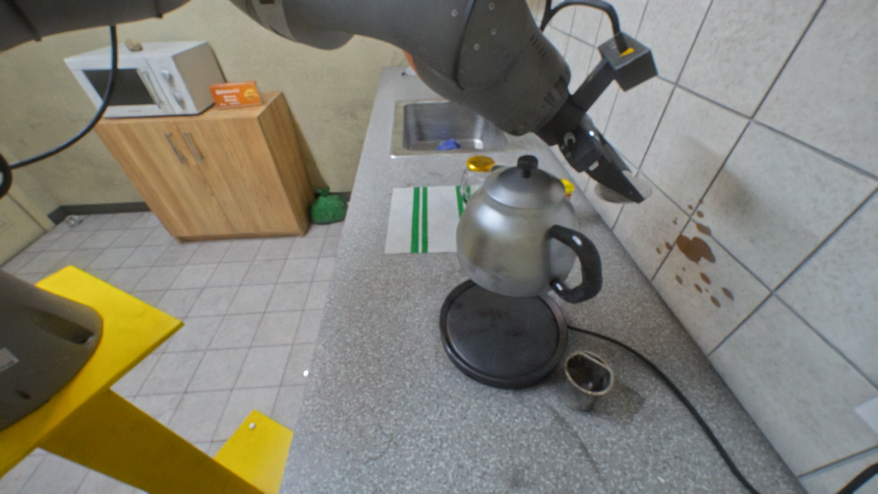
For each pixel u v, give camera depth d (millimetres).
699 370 473
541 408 438
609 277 613
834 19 316
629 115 630
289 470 389
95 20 363
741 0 404
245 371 1445
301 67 1846
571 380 402
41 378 430
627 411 433
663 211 555
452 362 487
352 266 648
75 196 2283
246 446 1209
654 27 552
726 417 425
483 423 425
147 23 1671
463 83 315
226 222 1997
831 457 338
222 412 1315
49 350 442
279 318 1657
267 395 1363
